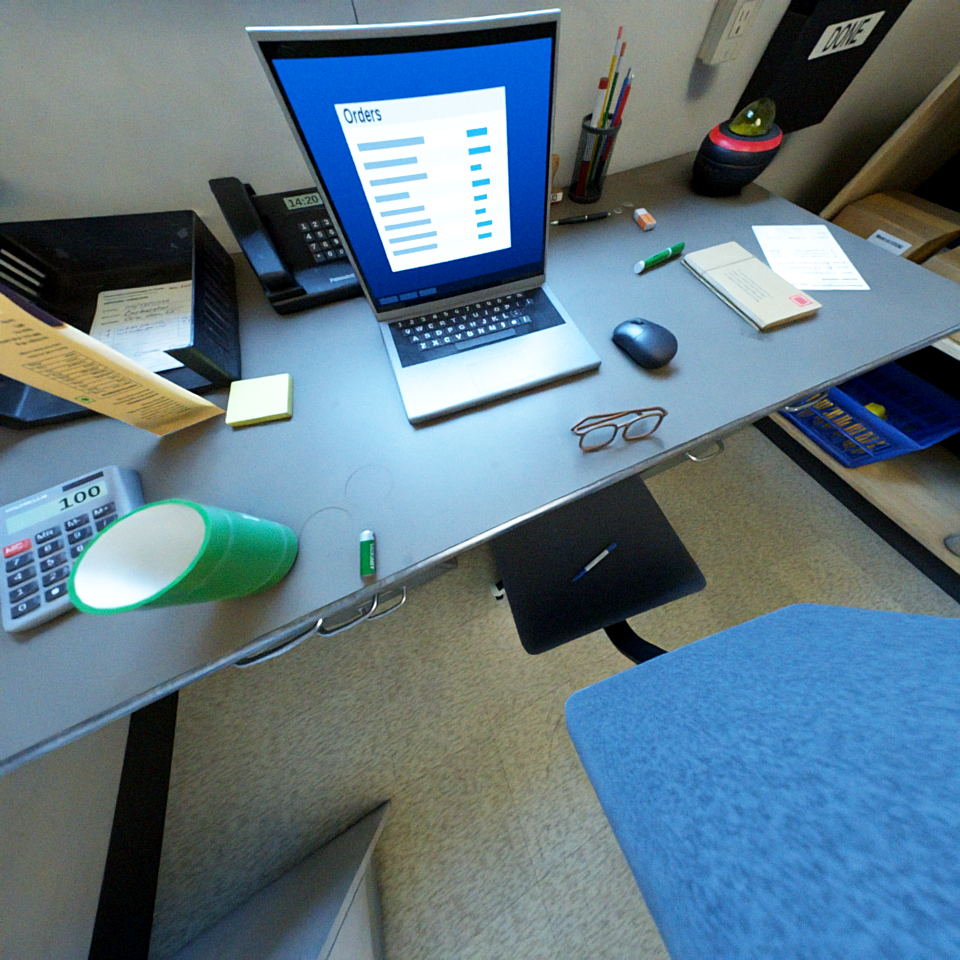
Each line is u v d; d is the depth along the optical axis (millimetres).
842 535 1041
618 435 352
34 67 348
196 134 411
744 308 442
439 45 281
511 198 374
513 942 652
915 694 195
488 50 292
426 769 756
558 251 532
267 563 247
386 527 297
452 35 280
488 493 316
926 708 184
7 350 231
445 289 419
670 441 349
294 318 441
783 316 429
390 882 683
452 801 733
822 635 285
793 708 209
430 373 375
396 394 379
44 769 607
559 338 407
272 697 821
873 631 270
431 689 825
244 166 446
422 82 290
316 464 330
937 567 957
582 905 672
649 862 154
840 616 309
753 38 593
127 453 334
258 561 238
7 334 226
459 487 319
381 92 286
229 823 723
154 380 293
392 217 346
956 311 447
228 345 388
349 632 886
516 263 429
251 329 428
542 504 310
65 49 345
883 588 967
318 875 621
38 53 343
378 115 294
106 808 658
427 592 936
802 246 526
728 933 120
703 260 493
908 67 801
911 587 971
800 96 668
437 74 290
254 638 254
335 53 265
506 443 346
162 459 331
